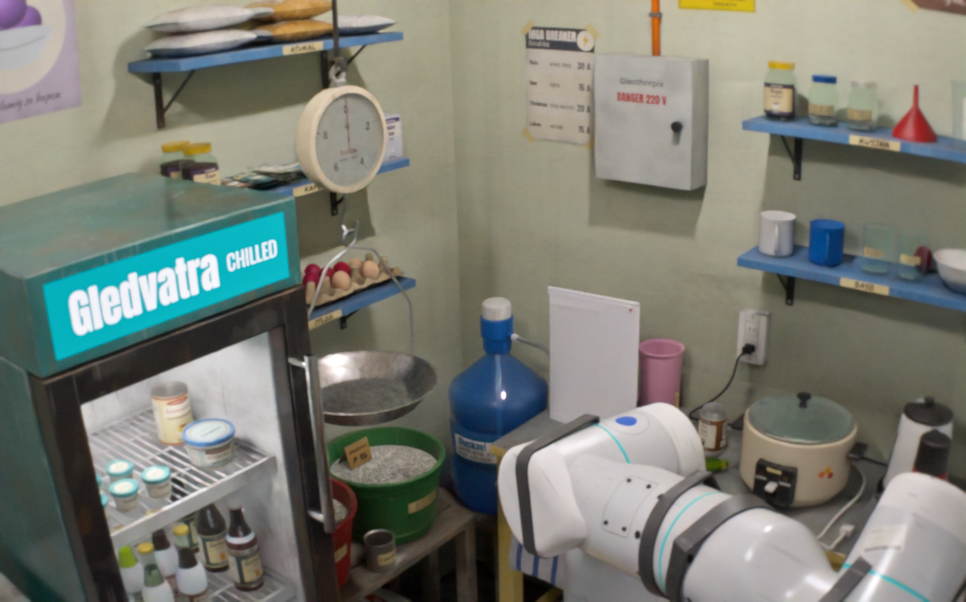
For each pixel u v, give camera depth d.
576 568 1.015
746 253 2.042
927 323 1.940
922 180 1.860
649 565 0.781
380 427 2.518
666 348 2.365
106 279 1.278
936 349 1.941
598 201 2.420
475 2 2.475
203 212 1.454
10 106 1.618
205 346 1.438
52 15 1.642
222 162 2.056
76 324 1.251
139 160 1.884
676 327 2.379
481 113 2.575
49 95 1.681
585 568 1.006
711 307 2.298
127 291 1.310
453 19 2.538
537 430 2.338
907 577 0.604
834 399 2.145
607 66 2.179
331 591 1.774
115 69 1.789
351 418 1.682
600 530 0.848
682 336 2.375
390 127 2.183
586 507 0.870
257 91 2.091
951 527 0.609
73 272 1.233
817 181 2.025
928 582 0.600
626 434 0.963
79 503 1.295
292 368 1.593
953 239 1.848
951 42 1.718
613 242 2.427
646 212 2.339
